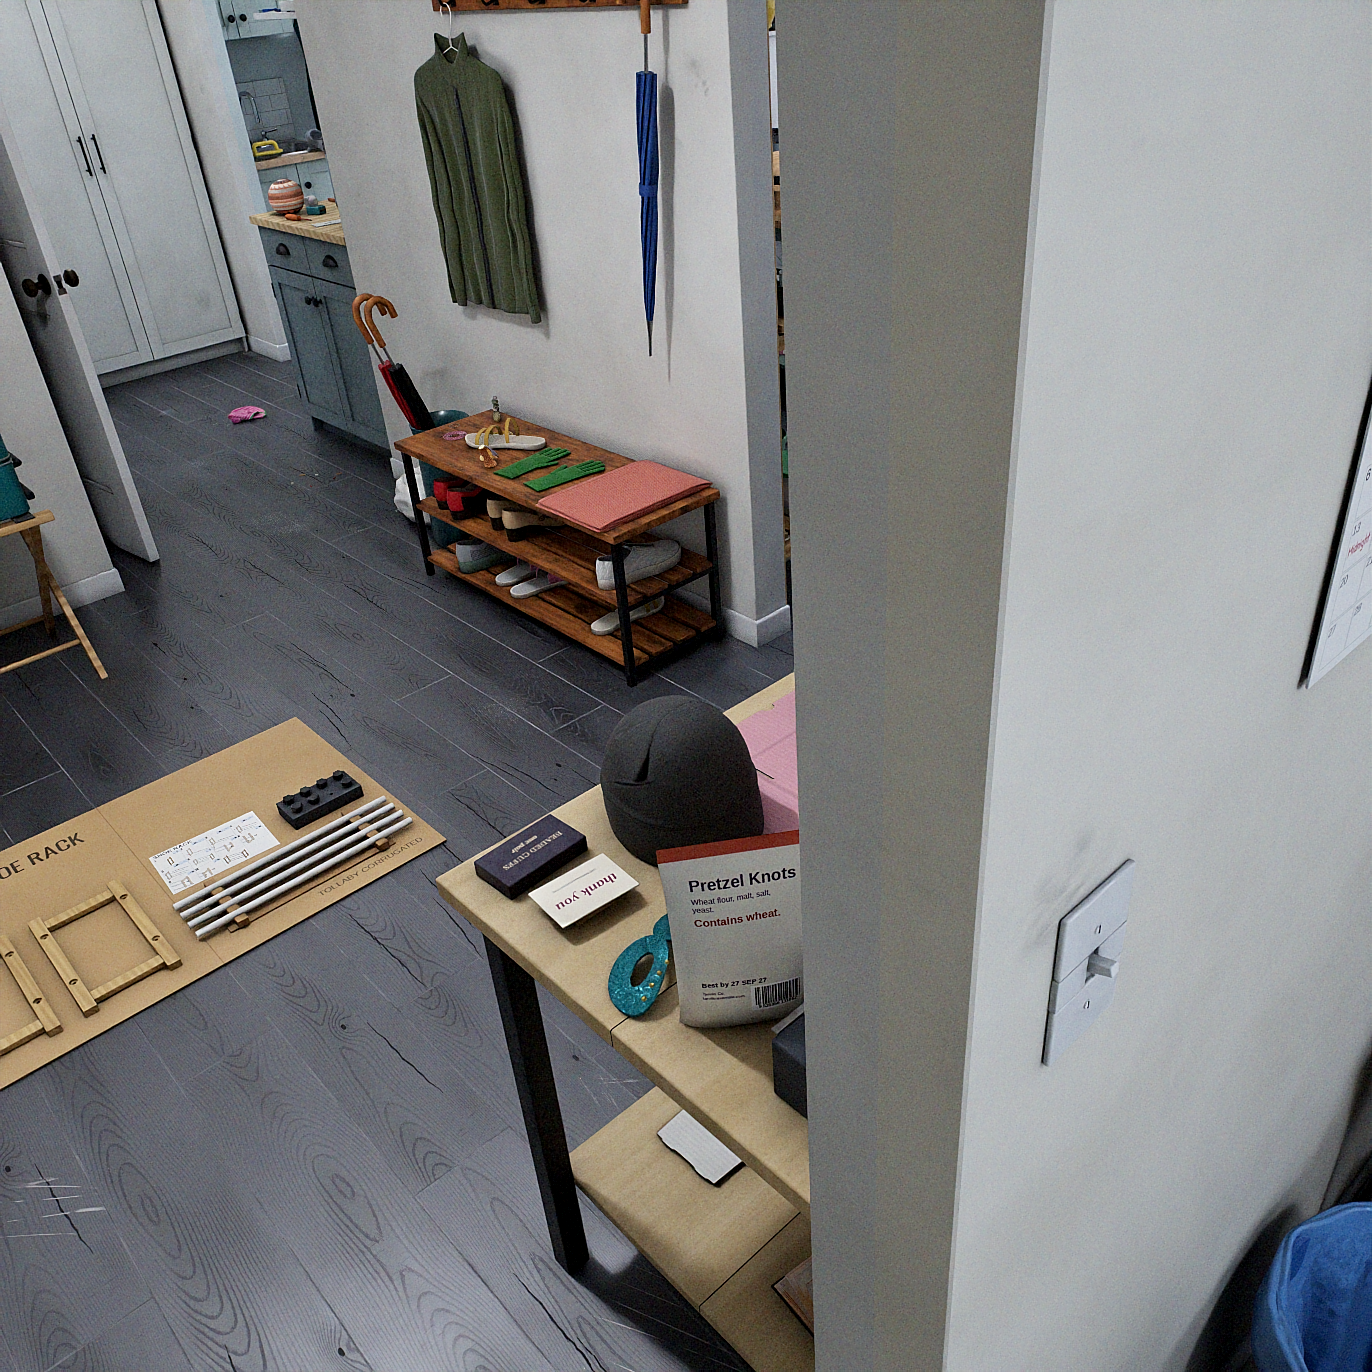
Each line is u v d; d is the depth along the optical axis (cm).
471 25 320.1
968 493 47.0
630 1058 120.7
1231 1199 121.9
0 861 279.6
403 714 321.5
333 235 427.4
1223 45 44.1
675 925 114.1
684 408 318.9
